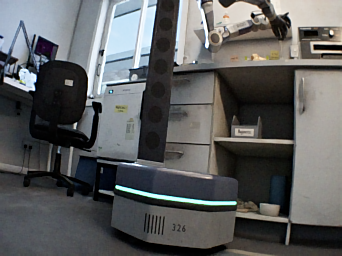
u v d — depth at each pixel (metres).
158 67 1.026
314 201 0.979
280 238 1.091
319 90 1.040
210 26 1.346
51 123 1.675
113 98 1.866
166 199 0.797
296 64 1.099
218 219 0.835
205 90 1.371
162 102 1.008
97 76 2.940
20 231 0.668
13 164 2.524
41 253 0.556
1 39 2.096
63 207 1.270
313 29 1.184
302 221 0.993
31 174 1.676
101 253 0.687
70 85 1.741
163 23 1.053
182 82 1.457
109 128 1.836
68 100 1.741
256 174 1.682
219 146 1.429
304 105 1.045
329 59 1.006
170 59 1.034
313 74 1.065
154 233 0.780
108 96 1.898
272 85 1.397
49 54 2.777
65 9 3.083
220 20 1.979
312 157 1.018
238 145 1.368
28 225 0.758
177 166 1.386
